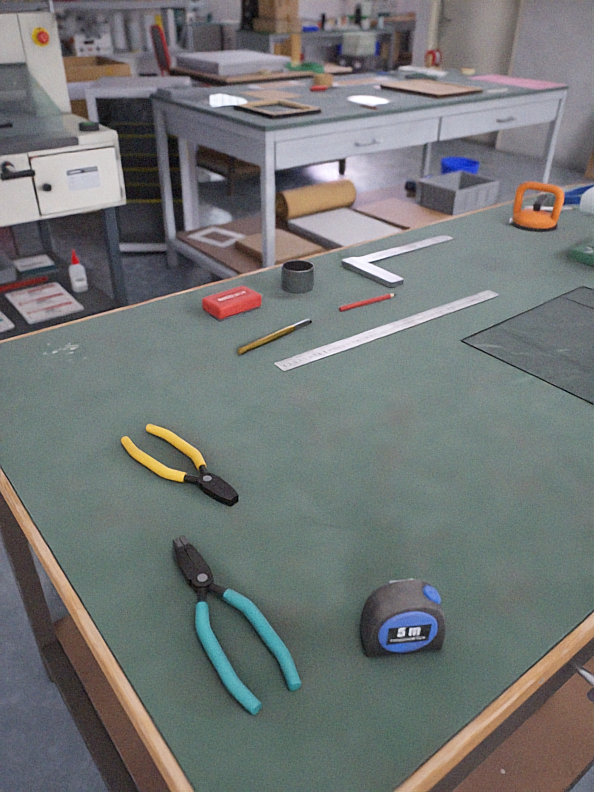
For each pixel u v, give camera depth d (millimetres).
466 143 6184
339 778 498
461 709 546
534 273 1351
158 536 709
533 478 798
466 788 1138
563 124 5373
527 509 752
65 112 2367
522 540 710
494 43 5728
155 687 559
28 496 761
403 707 546
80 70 3875
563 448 850
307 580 660
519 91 3233
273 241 2698
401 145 2905
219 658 568
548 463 823
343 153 2722
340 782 495
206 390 958
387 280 1281
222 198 4584
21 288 2660
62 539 704
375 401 938
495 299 1240
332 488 778
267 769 503
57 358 1032
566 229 1590
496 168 5389
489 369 1019
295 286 1244
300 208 3603
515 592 650
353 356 1048
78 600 637
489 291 1268
